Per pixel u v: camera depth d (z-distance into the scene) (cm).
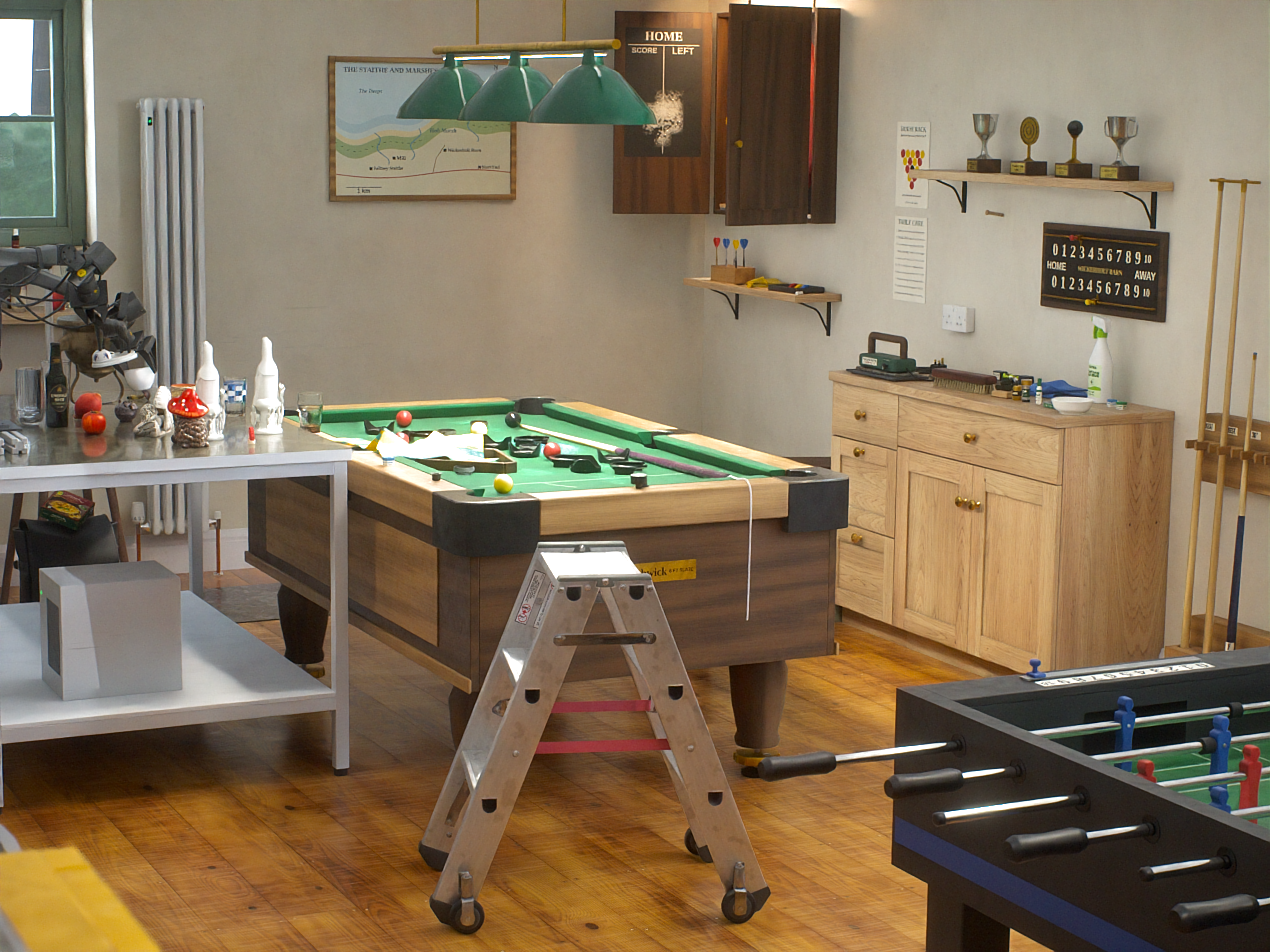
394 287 933.7
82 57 883.6
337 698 637.7
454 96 695.8
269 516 721.1
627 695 732.1
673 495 597.9
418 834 591.5
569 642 518.6
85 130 886.4
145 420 647.6
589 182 963.7
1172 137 718.7
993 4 797.4
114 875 557.6
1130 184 712.0
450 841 562.3
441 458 660.9
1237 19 689.6
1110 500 719.0
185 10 882.7
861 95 874.7
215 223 899.0
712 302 987.2
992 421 737.8
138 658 631.1
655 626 521.3
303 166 910.8
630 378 984.2
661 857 576.0
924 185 840.2
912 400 777.8
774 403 945.5
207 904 538.5
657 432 704.6
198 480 612.8
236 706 626.0
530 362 963.5
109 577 631.5
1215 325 706.0
